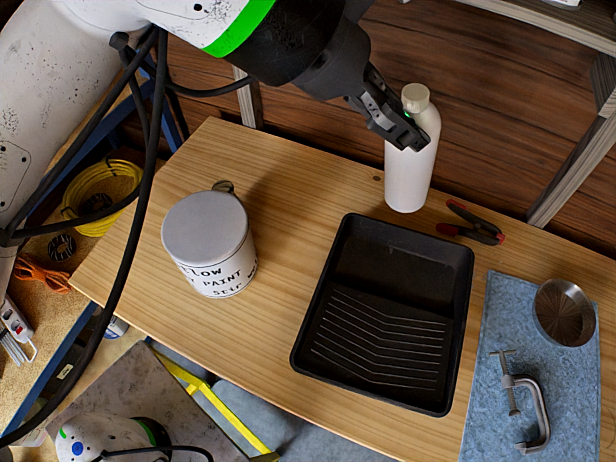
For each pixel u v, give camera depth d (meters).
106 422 0.532
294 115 0.928
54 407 0.196
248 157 0.906
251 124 0.962
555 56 0.525
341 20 0.250
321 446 1.263
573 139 0.626
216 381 1.395
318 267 0.734
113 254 0.745
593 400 0.565
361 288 0.689
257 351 0.637
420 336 0.616
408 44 0.642
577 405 0.562
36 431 1.060
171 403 0.751
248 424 1.305
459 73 0.642
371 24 0.640
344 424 0.568
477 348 0.638
